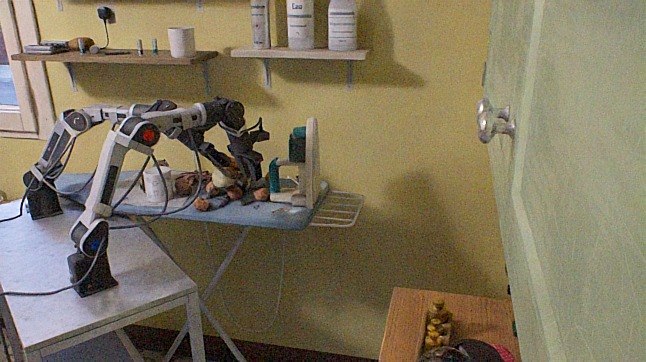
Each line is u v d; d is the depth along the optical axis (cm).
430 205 180.5
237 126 144.5
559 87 33.1
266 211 158.2
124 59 165.1
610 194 21.4
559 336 28.2
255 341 218.6
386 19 162.6
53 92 198.7
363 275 196.1
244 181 167.8
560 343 27.7
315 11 166.6
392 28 163.1
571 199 27.9
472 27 157.8
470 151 170.9
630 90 20.0
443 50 162.0
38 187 165.0
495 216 176.7
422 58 164.2
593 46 25.7
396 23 162.3
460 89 164.9
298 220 152.1
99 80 192.5
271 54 161.2
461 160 172.6
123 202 165.1
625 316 18.8
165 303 127.3
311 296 204.6
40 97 198.9
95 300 125.3
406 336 102.8
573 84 29.4
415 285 192.6
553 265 31.1
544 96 38.2
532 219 39.4
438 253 186.1
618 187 20.5
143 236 156.0
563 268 28.5
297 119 180.5
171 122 132.2
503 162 55.5
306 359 215.9
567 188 29.0
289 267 202.2
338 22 157.0
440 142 172.1
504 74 68.6
